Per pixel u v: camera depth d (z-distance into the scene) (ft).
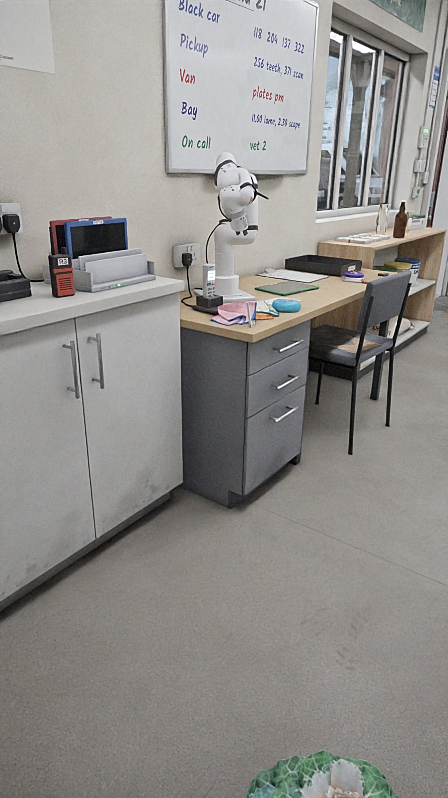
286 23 8.264
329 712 4.425
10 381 4.562
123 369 5.618
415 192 14.504
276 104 8.565
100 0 5.681
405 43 12.207
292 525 6.745
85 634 5.129
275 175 9.101
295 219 9.979
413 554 6.266
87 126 5.928
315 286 8.190
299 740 4.205
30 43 5.189
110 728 4.273
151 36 6.327
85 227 5.473
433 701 4.530
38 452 4.986
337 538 6.519
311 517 6.906
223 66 7.374
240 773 3.969
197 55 6.936
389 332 12.925
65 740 4.179
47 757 4.057
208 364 6.495
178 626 5.234
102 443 5.635
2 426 4.606
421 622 5.322
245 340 5.991
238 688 4.618
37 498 5.111
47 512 5.255
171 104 6.783
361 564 6.094
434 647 5.045
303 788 2.990
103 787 3.866
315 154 9.987
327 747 4.157
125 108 6.279
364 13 10.170
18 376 4.613
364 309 7.592
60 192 5.858
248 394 6.277
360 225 12.370
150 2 6.198
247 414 6.379
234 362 6.245
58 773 3.951
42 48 5.296
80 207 6.112
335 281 8.789
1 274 5.081
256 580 5.834
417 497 7.363
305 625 5.267
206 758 4.067
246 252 8.967
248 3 7.469
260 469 6.984
